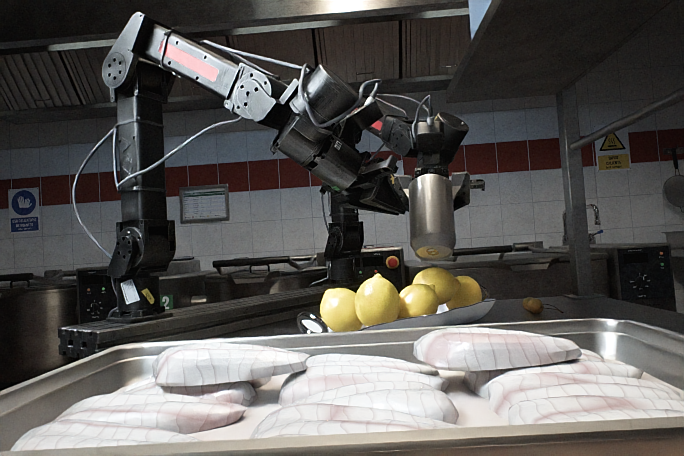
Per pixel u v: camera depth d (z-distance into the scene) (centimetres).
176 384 38.5
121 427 31.1
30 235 321.8
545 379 34.8
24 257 321.4
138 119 71.4
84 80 292.8
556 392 32.0
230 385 39.3
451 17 271.7
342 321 64.5
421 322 66.1
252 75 61.7
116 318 72.1
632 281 214.0
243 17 201.9
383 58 286.7
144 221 70.6
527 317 76.7
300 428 28.2
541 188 306.5
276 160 315.6
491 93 96.1
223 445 16.2
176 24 203.2
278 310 90.9
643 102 305.4
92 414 33.6
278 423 29.9
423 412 31.5
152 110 74.1
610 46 75.7
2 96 299.1
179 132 319.5
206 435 33.3
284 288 225.2
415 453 15.2
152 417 33.7
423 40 279.3
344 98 57.0
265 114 59.4
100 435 30.3
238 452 15.7
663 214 302.2
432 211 69.2
